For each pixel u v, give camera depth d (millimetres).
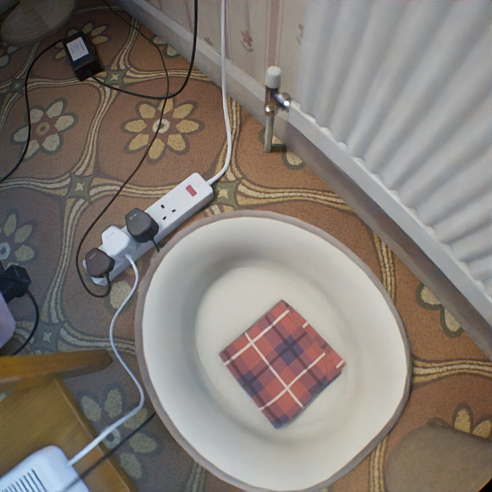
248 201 609
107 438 485
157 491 455
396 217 414
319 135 439
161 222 569
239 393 484
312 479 358
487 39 179
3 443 327
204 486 457
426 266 502
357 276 416
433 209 343
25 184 648
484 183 258
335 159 447
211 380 492
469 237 326
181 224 601
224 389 487
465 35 187
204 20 568
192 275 492
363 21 256
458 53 202
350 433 414
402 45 237
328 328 510
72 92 726
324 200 604
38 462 287
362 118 351
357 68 298
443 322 521
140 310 417
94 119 692
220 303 530
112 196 626
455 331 514
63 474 295
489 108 213
